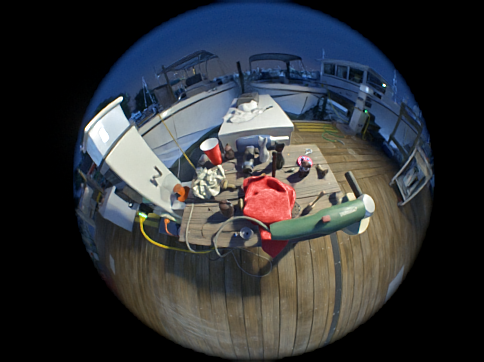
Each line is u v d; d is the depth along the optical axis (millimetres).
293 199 317
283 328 256
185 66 2008
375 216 661
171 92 2955
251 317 383
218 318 360
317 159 427
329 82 2808
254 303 480
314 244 712
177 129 1451
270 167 430
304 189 355
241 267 690
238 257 740
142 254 686
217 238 277
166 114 1108
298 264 643
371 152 1195
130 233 846
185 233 308
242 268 681
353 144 1343
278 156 377
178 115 1299
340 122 1681
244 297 521
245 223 315
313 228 200
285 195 299
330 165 1149
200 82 2405
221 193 388
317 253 661
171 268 652
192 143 2150
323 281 498
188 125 1624
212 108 1984
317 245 701
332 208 213
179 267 671
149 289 395
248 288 572
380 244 460
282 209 286
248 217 265
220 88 1960
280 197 297
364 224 211
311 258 657
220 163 475
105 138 126
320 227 198
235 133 688
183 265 688
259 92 2431
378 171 959
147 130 955
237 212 339
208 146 439
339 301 299
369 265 397
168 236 864
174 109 1183
